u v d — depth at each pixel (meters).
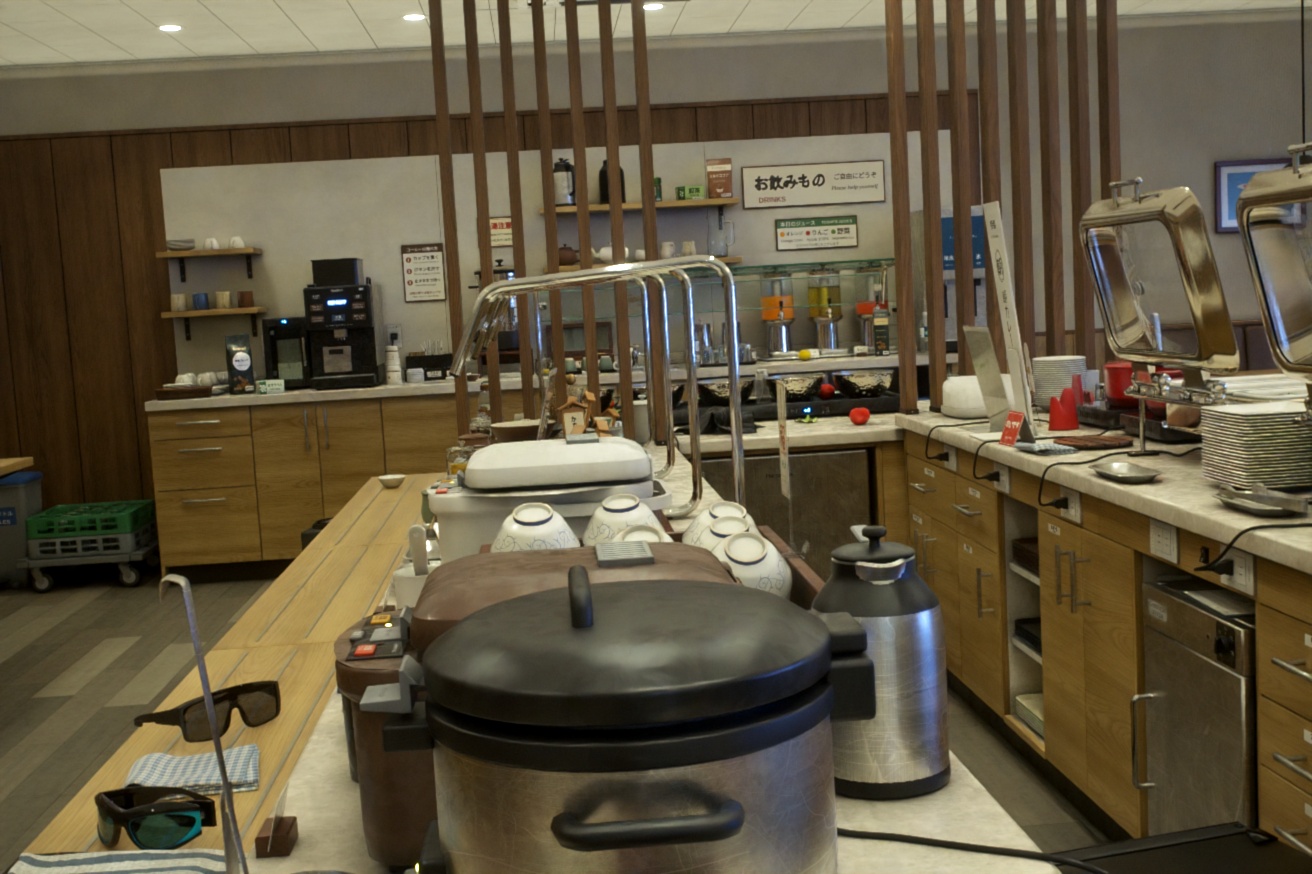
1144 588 2.912
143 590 7.135
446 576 1.358
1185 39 7.927
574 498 2.212
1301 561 2.264
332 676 2.205
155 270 7.662
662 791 0.881
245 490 7.146
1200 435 3.595
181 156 7.617
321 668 2.258
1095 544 3.205
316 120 7.647
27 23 6.482
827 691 0.962
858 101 7.835
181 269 7.660
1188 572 3.010
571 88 4.592
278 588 2.930
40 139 7.559
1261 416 2.729
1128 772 3.098
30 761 4.440
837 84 7.819
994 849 1.261
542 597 1.054
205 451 7.115
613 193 4.632
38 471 7.719
